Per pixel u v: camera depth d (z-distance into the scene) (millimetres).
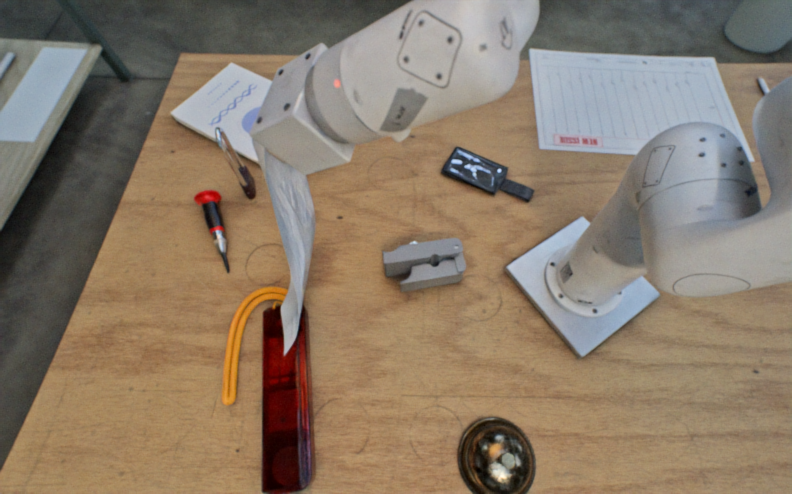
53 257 1534
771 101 315
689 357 601
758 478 531
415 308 630
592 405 568
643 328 620
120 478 520
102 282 642
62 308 1444
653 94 853
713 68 890
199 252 668
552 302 622
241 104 797
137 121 1854
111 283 641
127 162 1746
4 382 1329
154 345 597
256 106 795
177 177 738
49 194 1664
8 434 1261
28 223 1600
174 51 2077
